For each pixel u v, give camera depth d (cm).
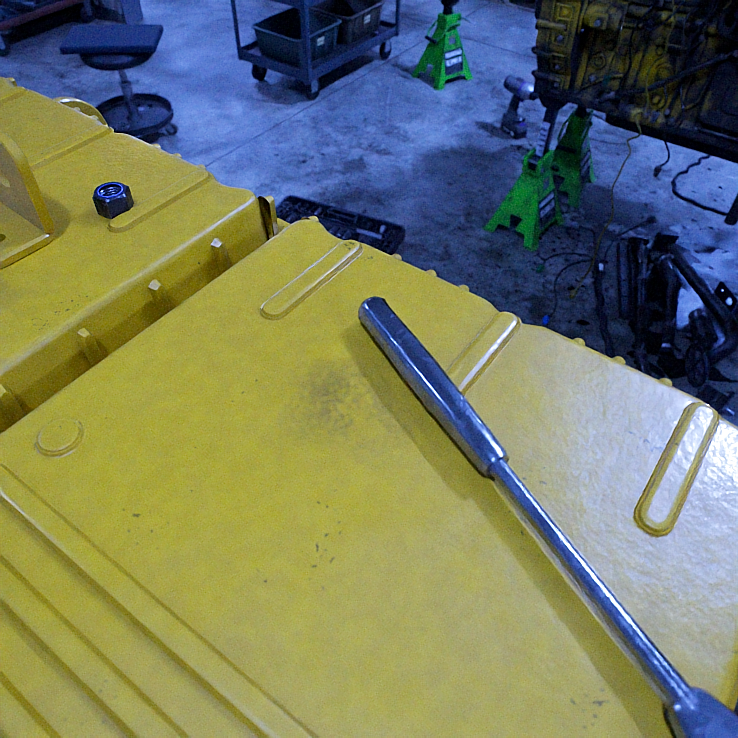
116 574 28.3
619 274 251.8
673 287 235.8
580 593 28.6
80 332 40.4
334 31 344.9
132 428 34.3
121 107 323.2
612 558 29.8
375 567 29.3
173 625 26.9
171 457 33.1
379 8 366.1
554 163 252.2
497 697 25.7
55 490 31.7
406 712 25.2
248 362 37.6
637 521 31.0
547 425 34.9
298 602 28.1
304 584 28.7
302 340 38.9
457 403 33.3
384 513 31.1
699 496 32.1
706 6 187.0
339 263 43.4
